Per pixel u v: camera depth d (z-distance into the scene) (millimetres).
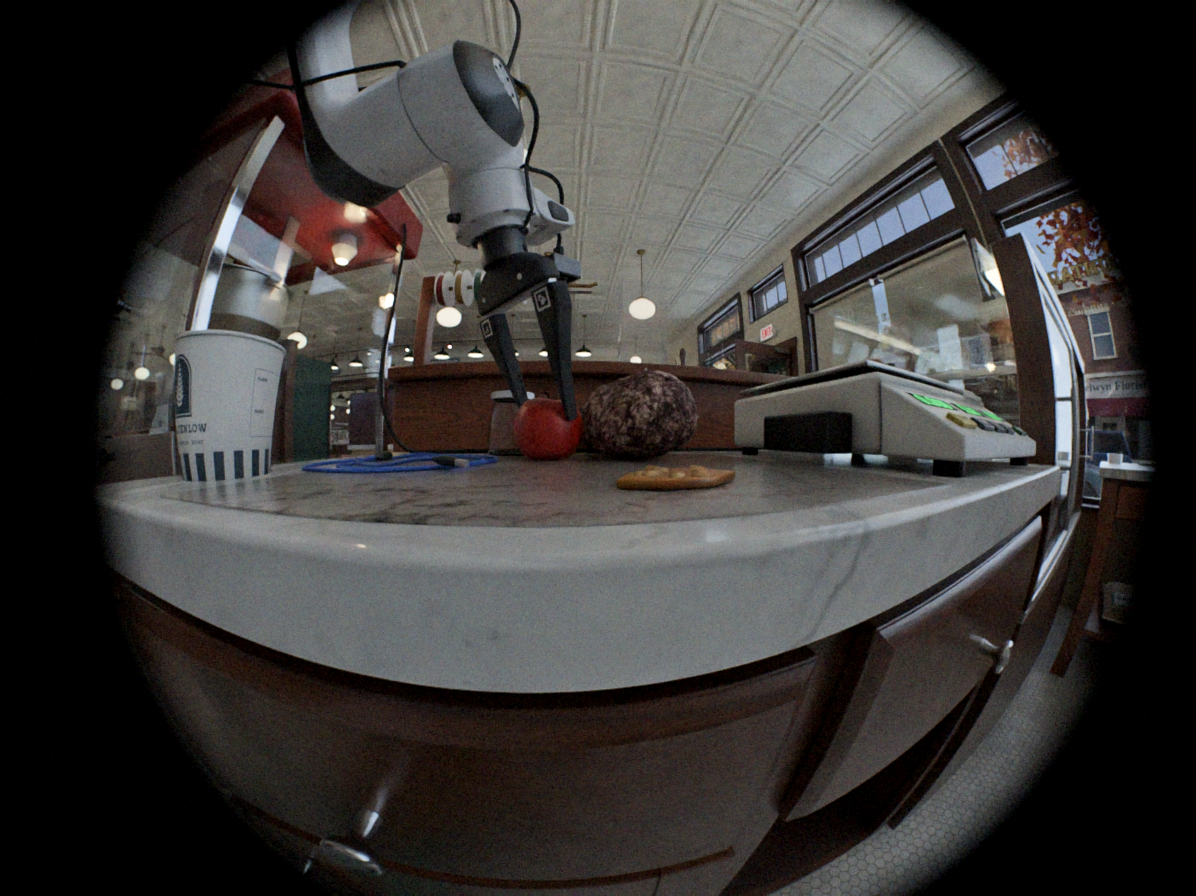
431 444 515
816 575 70
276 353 140
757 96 1244
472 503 100
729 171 2133
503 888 71
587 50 982
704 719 81
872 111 1035
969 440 129
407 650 53
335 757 56
